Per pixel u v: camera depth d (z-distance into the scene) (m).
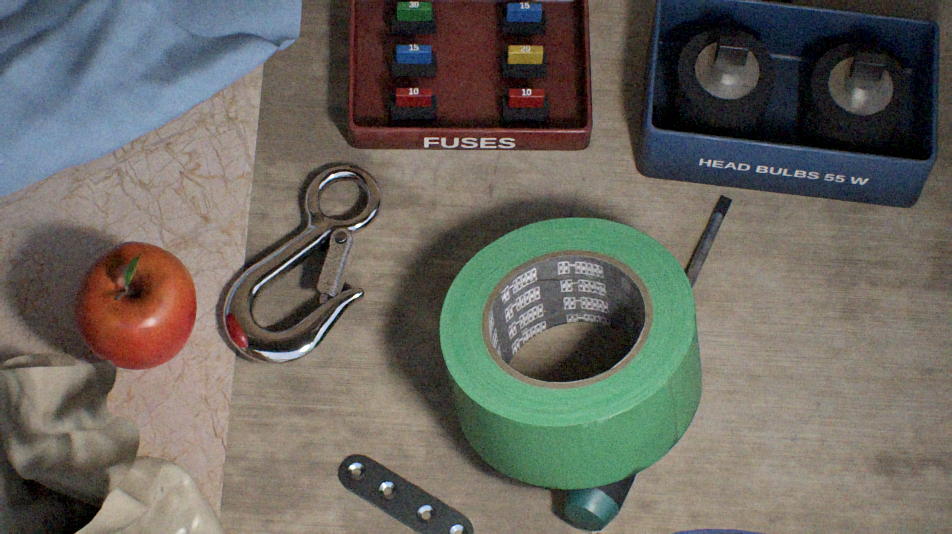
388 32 1.160
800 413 1.074
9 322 1.083
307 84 1.148
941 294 1.104
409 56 1.133
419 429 1.066
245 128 1.134
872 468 1.063
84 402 0.971
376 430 1.065
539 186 1.125
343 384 1.075
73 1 1.143
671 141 1.089
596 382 0.992
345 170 1.117
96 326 1.029
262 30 1.158
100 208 1.112
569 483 1.013
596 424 0.980
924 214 1.123
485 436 1.014
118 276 1.038
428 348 1.085
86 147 1.108
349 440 1.063
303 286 1.098
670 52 1.158
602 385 0.991
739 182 1.119
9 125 1.095
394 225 1.114
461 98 1.143
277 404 1.070
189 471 1.052
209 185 1.119
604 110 1.145
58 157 1.101
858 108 1.095
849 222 1.120
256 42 1.144
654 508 1.051
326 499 1.050
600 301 1.066
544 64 1.142
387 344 1.085
